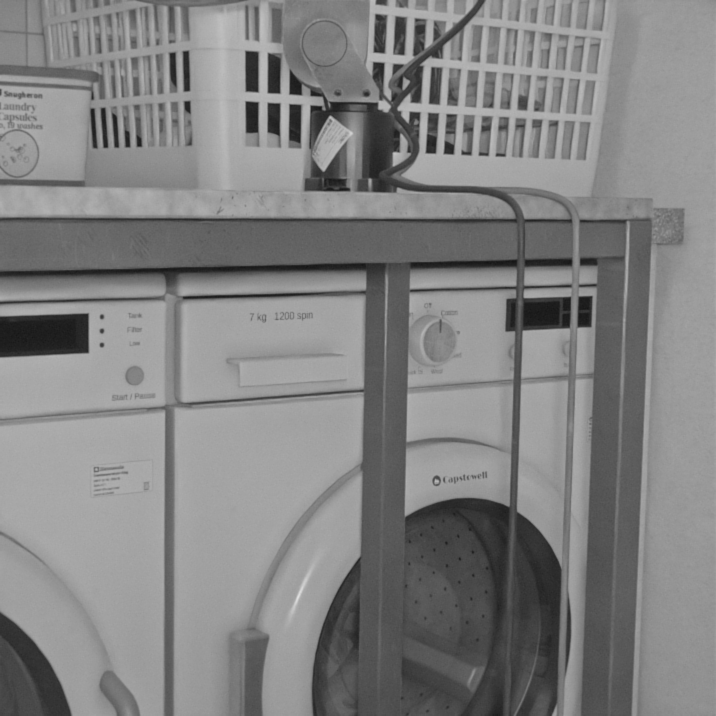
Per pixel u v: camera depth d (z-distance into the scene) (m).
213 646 1.377
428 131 1.621
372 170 1.037
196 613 1.362
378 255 0.896
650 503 1.716
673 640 1.697
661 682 1.717
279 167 1.391
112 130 1.499
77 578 1.287
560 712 0.996
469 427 1.530
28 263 0.742
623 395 1.063
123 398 1.290
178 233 0.799
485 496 1.499
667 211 1.610
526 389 1.571
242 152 1.363
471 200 0.942
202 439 1.346
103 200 0.765
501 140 1.800
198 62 1.344
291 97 1.384
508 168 1.568
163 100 1.401
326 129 1.036
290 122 1.546
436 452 1.467
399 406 1.279
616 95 1.727
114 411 1.295
